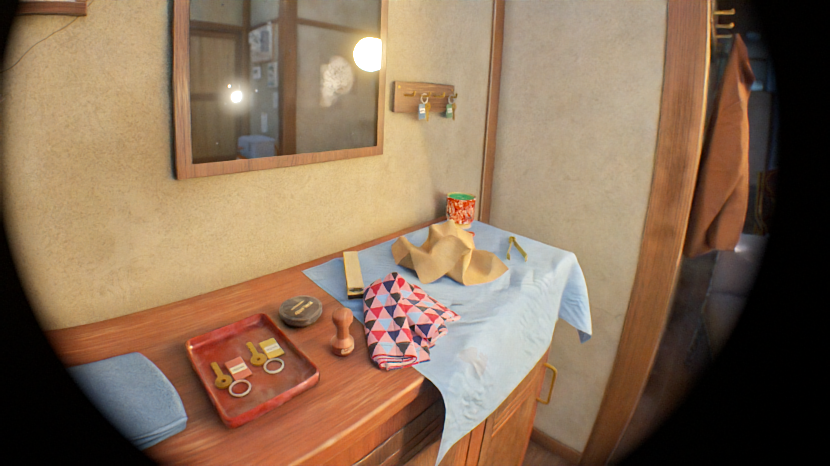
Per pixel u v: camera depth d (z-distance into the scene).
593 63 0.969
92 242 0.476
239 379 0.406
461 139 1.101
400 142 0.912
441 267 0.674
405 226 0.966
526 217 1.157
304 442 0.333
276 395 0.373
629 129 0.909
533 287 0.667
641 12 0.861
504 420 0.713
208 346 0.462
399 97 0.869
